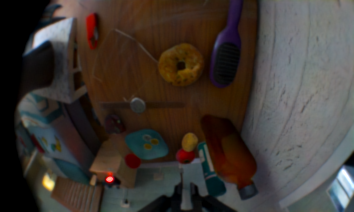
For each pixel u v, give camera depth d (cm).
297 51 13.3
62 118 44.2
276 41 17.2
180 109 27.4
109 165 80.8
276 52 18.2
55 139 38.9
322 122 11.1
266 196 24.9
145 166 125.3
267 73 22.8
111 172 74.4
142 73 20.7
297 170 15.9
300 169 15.2
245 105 31.0
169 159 36.9
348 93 6.3
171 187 106.3
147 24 15.5
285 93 18.4
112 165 81.6
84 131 77.2
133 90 22.1
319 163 11.1
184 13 16.0
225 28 18.1
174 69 20.1
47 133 32.8
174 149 34.6
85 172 69.1
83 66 14.8
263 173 27.2
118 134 27.1
